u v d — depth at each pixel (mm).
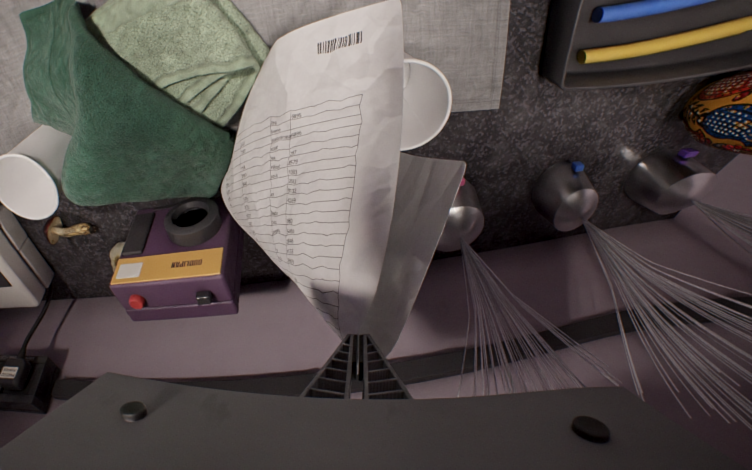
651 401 303
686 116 337
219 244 366
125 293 350
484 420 65
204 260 351
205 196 394
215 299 356
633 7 266
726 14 284
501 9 288
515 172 410
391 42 213
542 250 480
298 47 261
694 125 328
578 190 366
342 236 209
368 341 179
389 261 226
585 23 287
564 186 379
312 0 291
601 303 394
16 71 312
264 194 280
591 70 316
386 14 217
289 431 69
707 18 285
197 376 427
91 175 297
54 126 332
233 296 365
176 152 319
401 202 246
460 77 335
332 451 62
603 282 416
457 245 399
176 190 364
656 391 308
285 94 265
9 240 422
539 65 322
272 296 504
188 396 83
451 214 381
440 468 54
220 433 68
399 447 61
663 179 370
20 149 296
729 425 284
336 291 204
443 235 393
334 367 153
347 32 235
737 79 305
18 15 277
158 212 421
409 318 445
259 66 294
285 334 457
